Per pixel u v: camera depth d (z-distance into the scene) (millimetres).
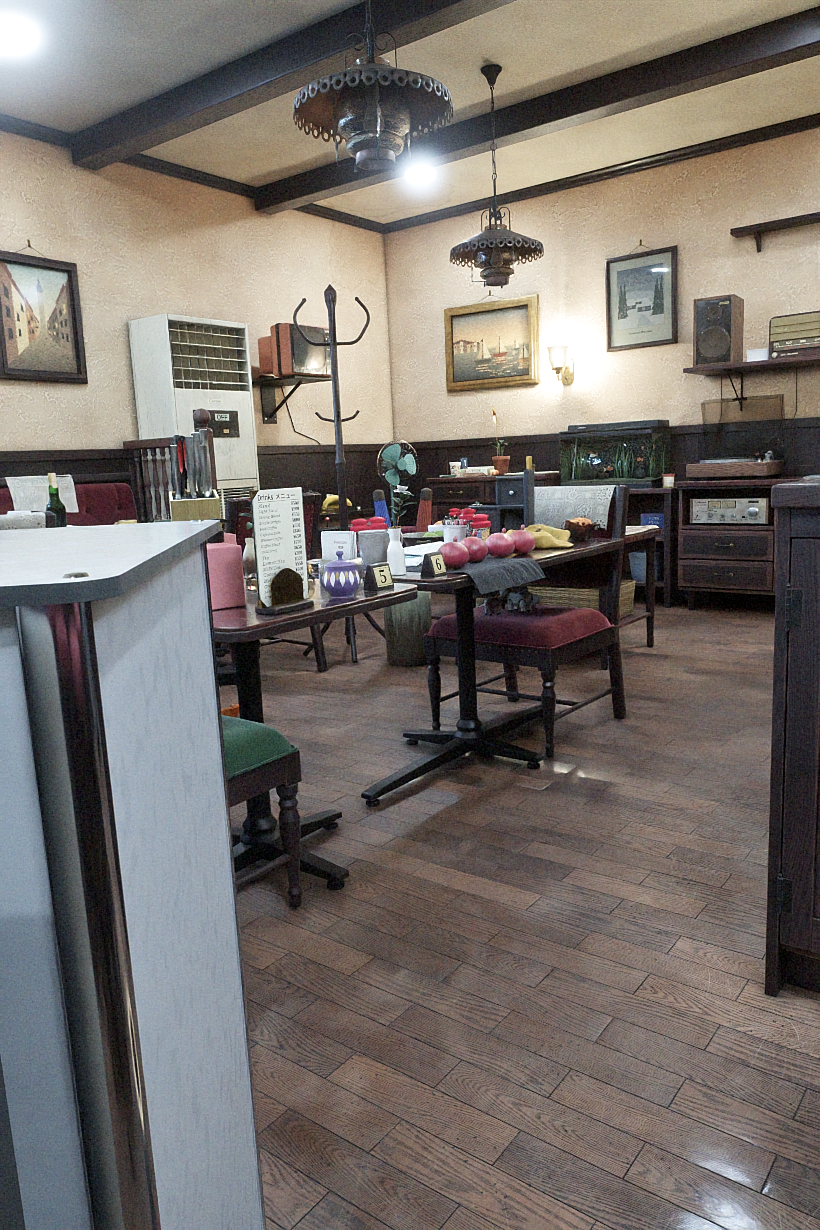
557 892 1889
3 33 3413
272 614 1712
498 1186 1134
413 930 1763
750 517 4809
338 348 6164
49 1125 450
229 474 5042
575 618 2833
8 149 4241
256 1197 922
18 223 4305
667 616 4951
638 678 3634
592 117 4204
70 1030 438
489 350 6075
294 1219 1099
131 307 4836
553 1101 1279
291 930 1784
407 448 6628
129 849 476
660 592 5625
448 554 2233
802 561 1350
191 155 4835
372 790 2414
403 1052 1400
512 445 6099
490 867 2018
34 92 3955
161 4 3261
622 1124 1229
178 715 648
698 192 5093
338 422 4128
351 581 1877
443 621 2921
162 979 537
